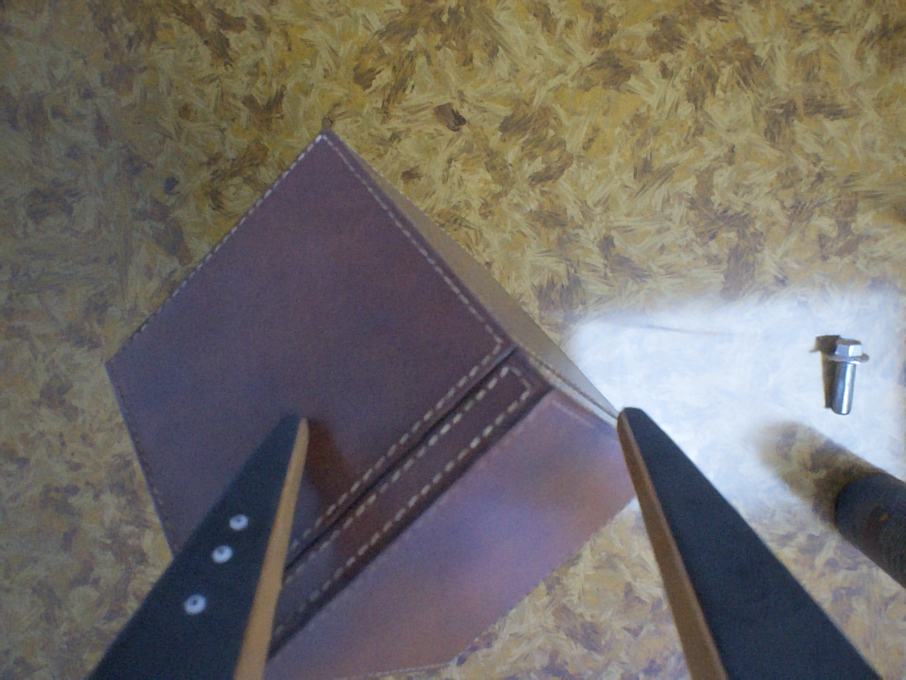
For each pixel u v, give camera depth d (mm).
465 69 469
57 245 499
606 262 481
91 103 484
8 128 490
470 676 525
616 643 516
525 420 140
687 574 124
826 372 483
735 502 498
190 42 476
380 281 170
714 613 117
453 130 474
